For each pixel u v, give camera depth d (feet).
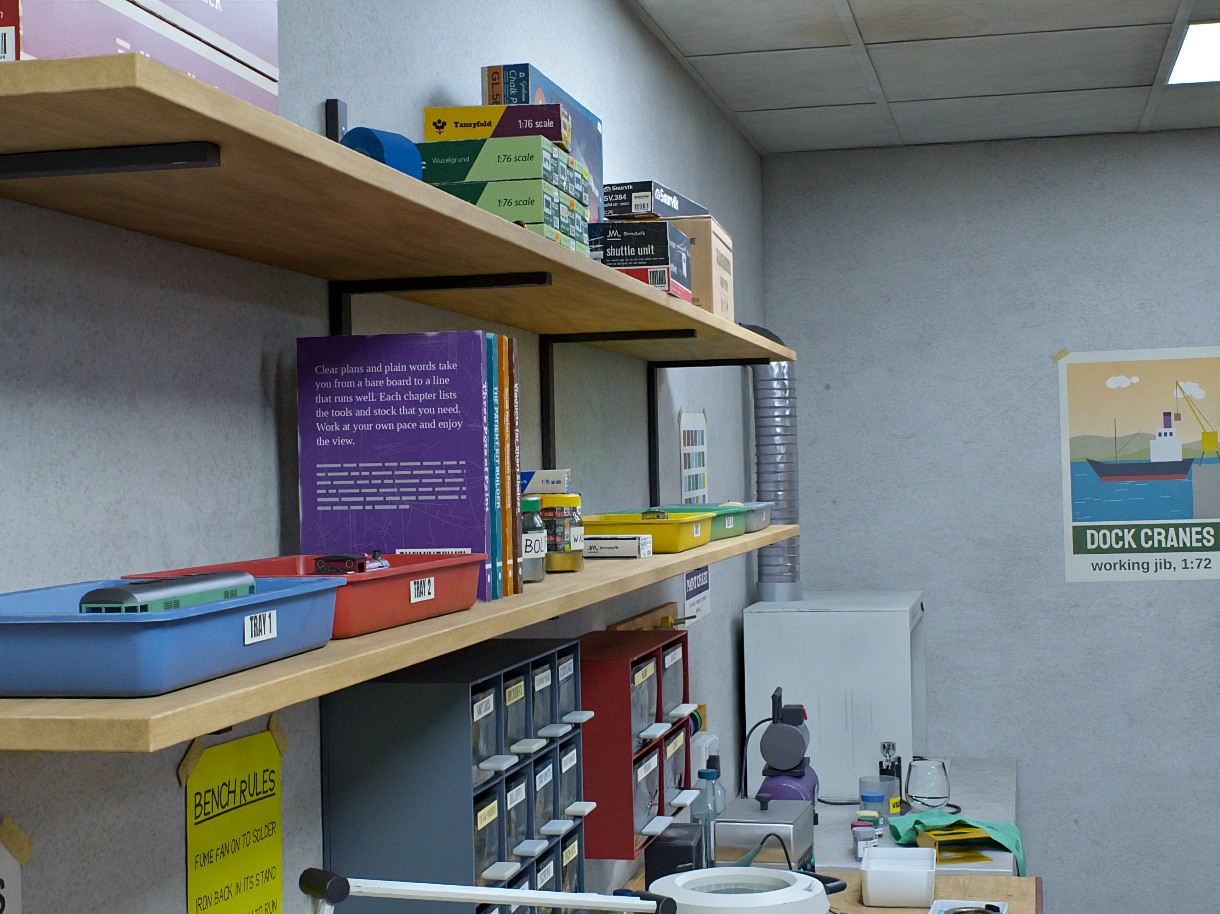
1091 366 15.329
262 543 5.387
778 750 12.101
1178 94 13.669
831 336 15.796
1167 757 15.205
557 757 6.716
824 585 15.809
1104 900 15.313
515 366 5.598
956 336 15.570
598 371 9.675
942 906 10.145
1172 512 15.191
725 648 13.484
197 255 5.006
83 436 4.379
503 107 6.425
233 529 5.193
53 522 4.235
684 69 12.366
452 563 4.753
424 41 6.962
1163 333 15.211
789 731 12.090
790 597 14.405
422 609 4.619
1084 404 15.342
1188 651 15.169
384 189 4.048
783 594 14.391
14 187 3.894
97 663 3.150
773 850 10.289
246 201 4.166
